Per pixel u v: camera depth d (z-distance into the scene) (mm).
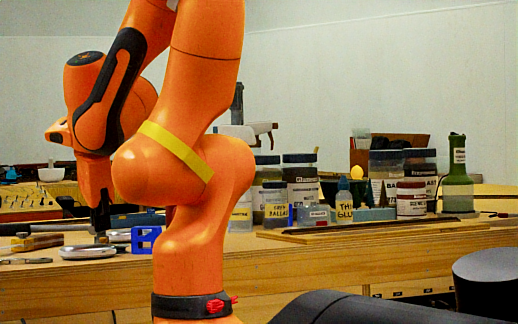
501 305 462
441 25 4402
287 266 2530
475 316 436
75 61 2336
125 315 2375
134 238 2466
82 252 2385
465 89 4302
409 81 4581
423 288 2681
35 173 5015
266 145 5521
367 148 4701
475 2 4270
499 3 4127
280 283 2524
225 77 1983
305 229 2660
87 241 2725
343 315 453
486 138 4217
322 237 2578
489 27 4178
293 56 5287
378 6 4769
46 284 2303
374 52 4767
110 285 2360
